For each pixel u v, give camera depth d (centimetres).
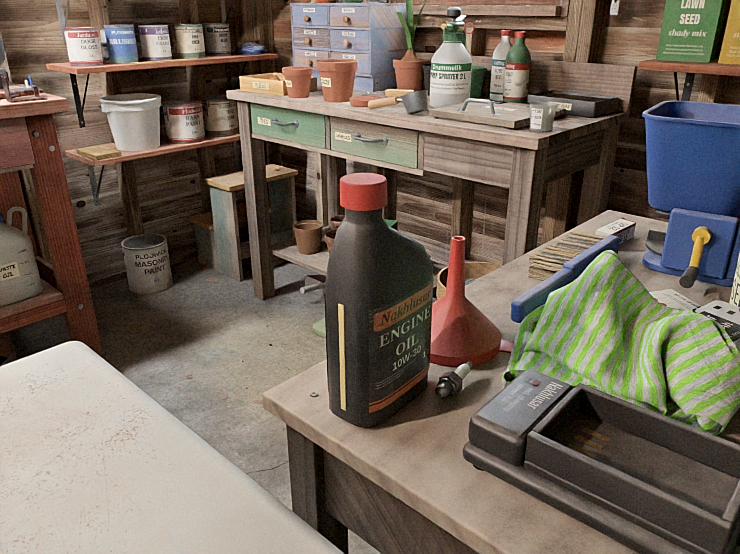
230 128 269.5
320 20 227.6
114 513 39.1
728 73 144.8
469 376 64.1
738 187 80.0
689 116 93.5
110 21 252.2
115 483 41.5
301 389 62.0
